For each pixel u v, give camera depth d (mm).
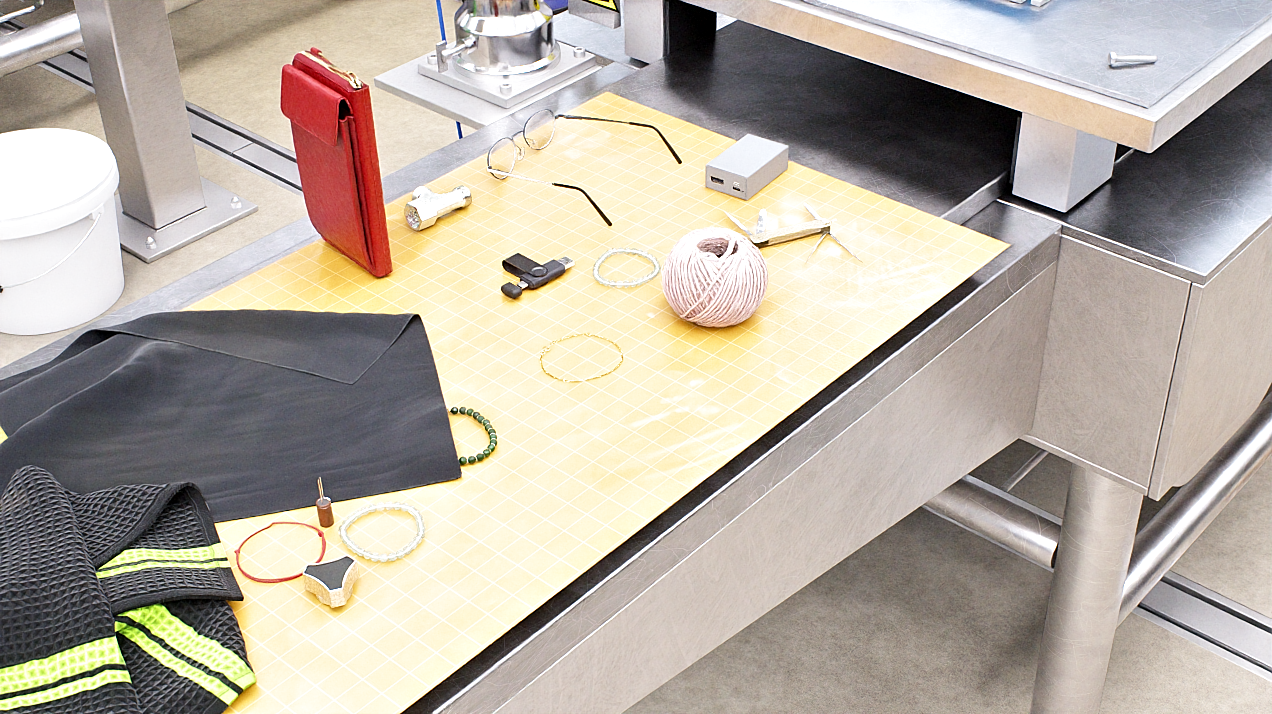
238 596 1057
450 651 1034
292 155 3413
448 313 1353
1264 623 2228
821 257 1410
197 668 1013
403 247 1441
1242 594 2275
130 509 1125
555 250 1430
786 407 1235
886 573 2328
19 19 4036
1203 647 2194
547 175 1542
